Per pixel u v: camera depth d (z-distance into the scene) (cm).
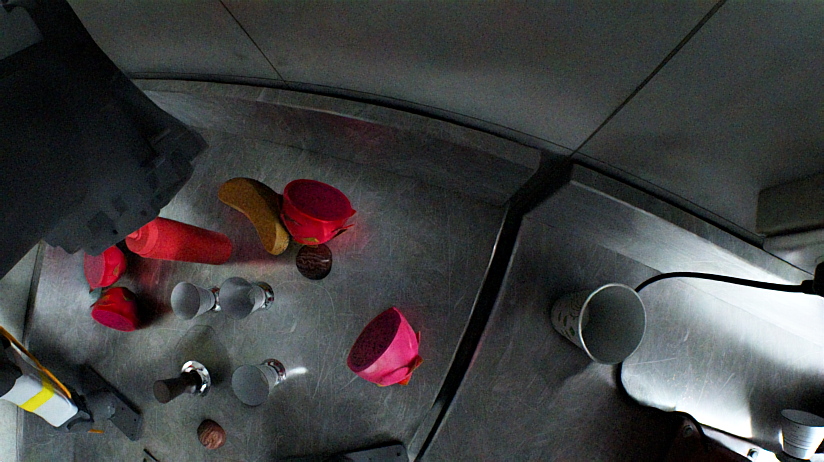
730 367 22.2
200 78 39.3
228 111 40.9
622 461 27.0
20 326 48.0
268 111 36.2
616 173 21.4
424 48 19.6
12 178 6.3
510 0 12.3
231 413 47.8
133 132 9.3
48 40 6.5
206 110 43.5
